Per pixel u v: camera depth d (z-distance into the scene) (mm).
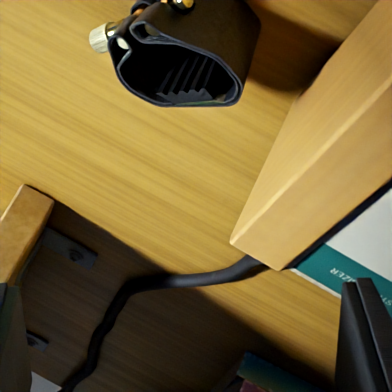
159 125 350
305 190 230
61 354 596
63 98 364
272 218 247
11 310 137
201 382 531
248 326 450
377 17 237
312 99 263
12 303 138
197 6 274
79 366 599
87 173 401
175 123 345
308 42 282
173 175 373
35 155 409
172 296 460
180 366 526
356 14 265
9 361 133
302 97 282
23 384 144
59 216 445
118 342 538
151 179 383
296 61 291
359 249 246
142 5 287
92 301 508
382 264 246
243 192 361
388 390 116
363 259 249
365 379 121
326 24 273
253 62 300
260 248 261
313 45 282
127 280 468
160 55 301
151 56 300
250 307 433
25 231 422
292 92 303
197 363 512
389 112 196
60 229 455
